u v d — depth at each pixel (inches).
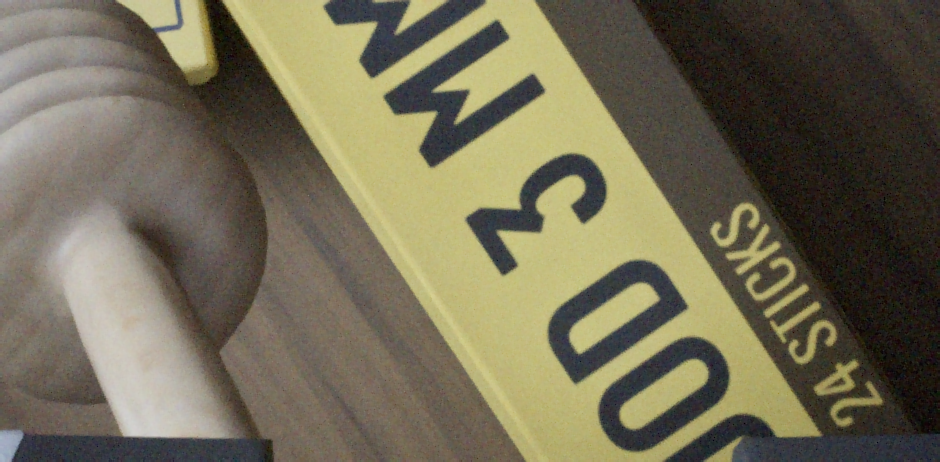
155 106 5.64
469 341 8.28
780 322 8.36
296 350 9.59
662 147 8.33
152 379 4.97
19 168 5.54
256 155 9.57
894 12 9.77
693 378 8.34
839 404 8.38
